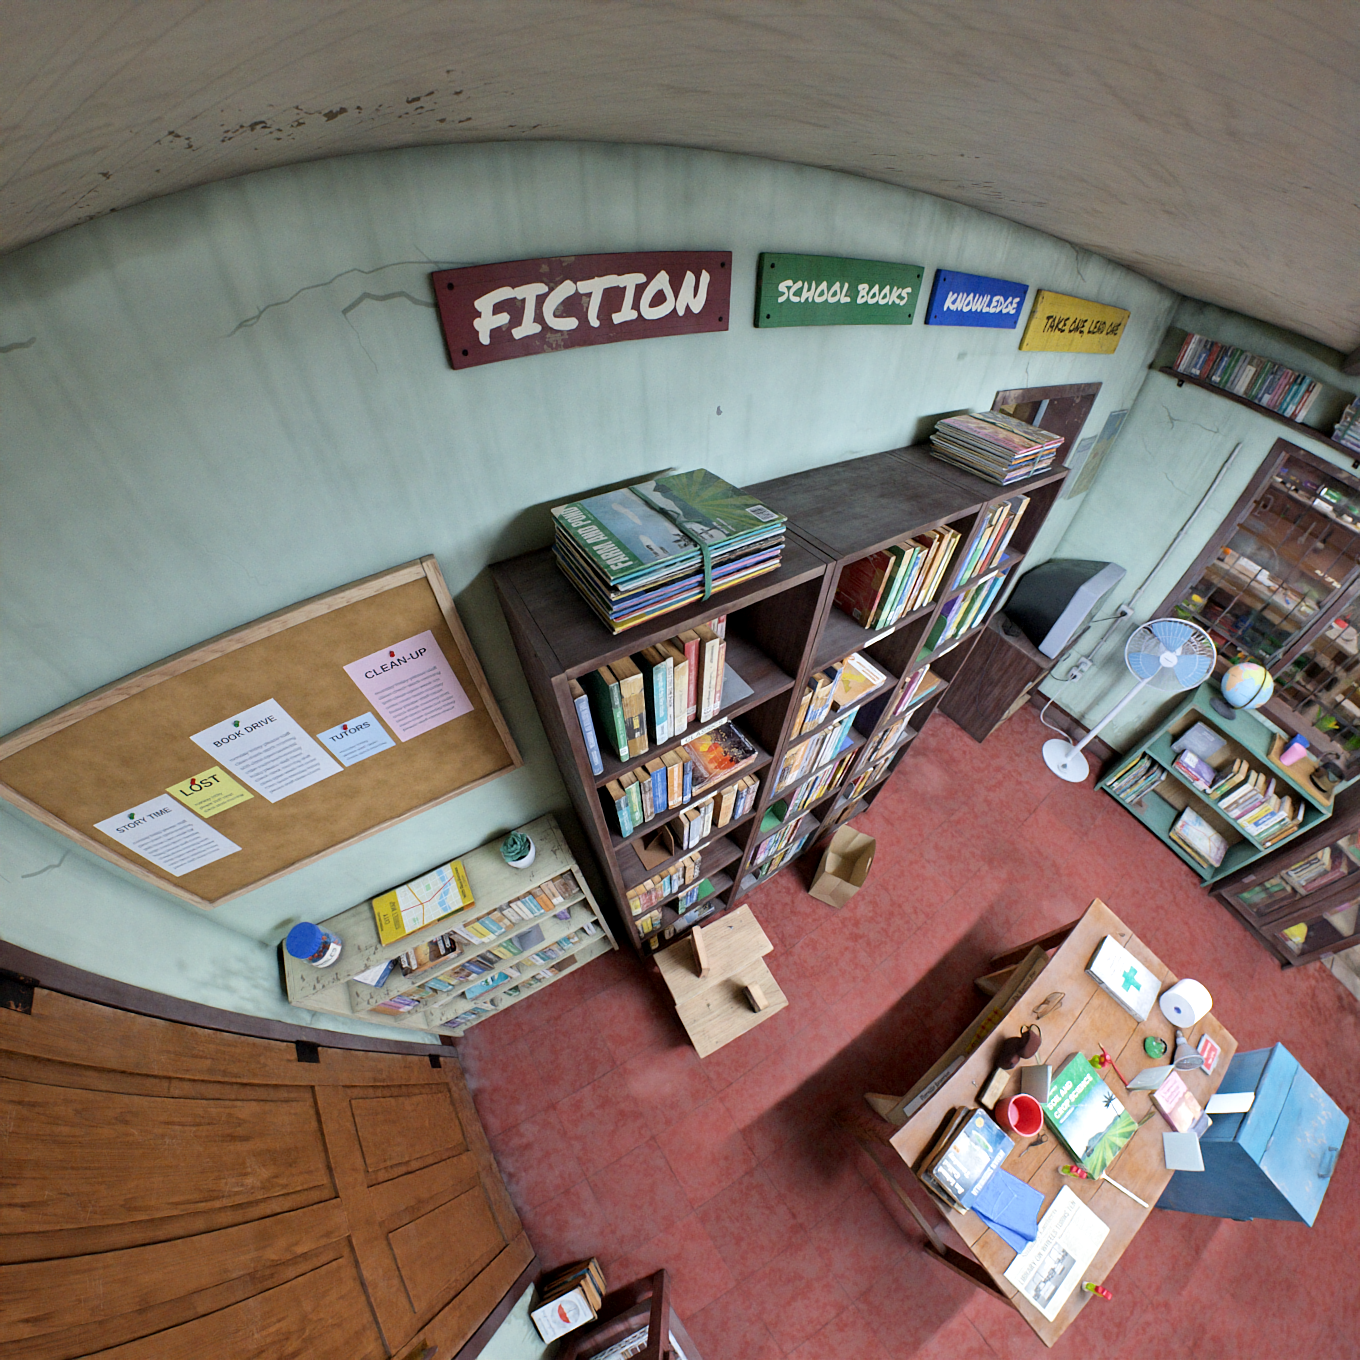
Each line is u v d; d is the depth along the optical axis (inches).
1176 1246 37.76
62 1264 8.34
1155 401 66.70
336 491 20.72
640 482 30.10
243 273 13.33
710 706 31.72
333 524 21.58
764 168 20.27
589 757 28.12
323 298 15.51
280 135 9.02
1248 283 22.88
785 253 23.80
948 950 75.96
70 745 18.48
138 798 22.61
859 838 81.74
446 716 33.00
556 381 23.16
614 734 28.85
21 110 3.03
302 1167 26.29
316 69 6.13
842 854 88.40
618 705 26.27
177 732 22.13
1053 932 60.37
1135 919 75.34
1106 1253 27.37
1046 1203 32.08
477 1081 63.49
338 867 37.45
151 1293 10.86
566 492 27.78
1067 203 18.63
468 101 10.00
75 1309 7.41
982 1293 40.34
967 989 71.02
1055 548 95.37
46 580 14.67
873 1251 46.50
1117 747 97.66
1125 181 11.93
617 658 22.97
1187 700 76.32
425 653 28.78
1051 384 49.68
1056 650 84.74
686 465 31.10
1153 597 80.48
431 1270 30.23
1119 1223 29.01
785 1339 39.57
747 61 8.39
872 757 69.77
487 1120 59.67
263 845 30.57
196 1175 18.10
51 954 17.28
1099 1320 33.93
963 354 37.94
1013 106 8.53
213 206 11.34
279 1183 23.37
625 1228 50.27
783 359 29.30
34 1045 13.57
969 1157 34.46
